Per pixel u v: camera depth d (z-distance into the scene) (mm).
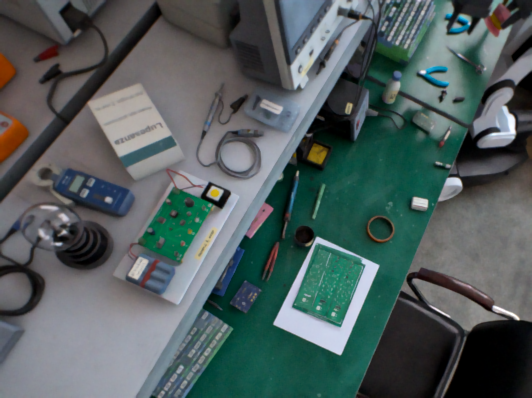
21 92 655
